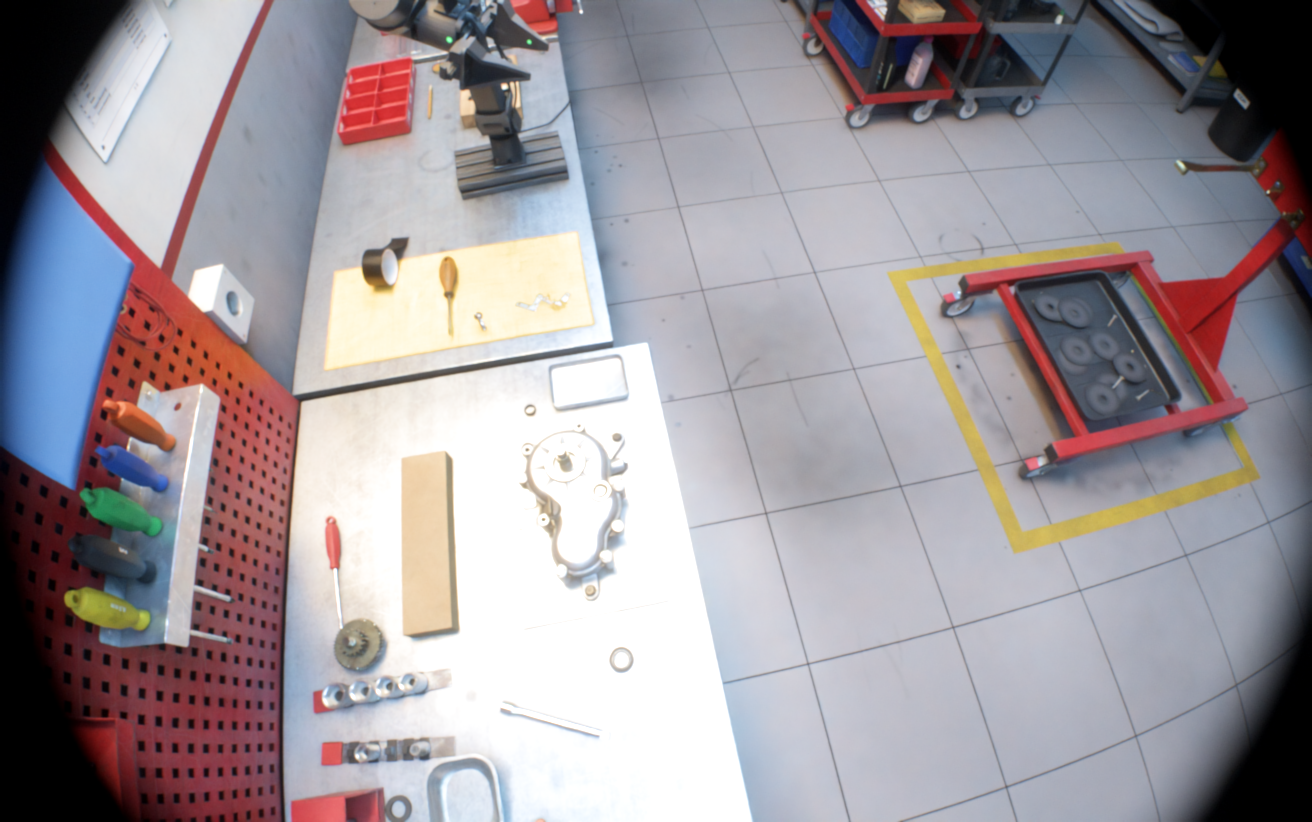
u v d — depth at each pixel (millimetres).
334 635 808
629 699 774
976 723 1534
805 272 2269
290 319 1060
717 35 3047
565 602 825
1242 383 2040
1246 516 1790
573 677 787
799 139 2636
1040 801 1431
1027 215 2429
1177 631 1625
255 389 855
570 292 1116
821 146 2615
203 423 639
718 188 2484
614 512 820
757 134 2651
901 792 1459
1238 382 2042
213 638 618
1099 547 1757
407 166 1289
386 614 823
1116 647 1613
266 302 982
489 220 1206
